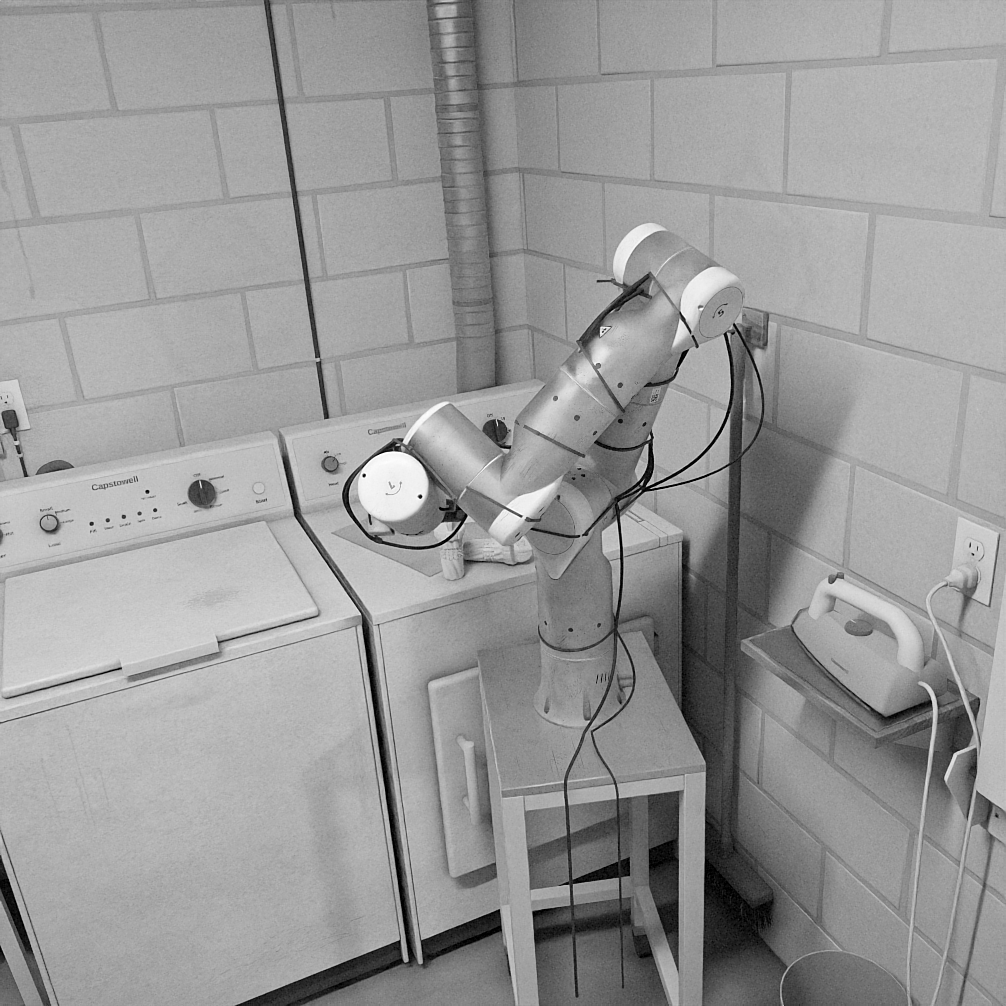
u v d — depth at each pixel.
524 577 1.953
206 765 1.823
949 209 1.336
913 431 1.482
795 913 2.073
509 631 1.984
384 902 2.107
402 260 2.454
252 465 2.255
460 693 1.947
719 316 1.324
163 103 2.123
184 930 1.922
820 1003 1.857
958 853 1.588
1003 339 1.302
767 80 1.605
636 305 1.406
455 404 2.437
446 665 1.948
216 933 1.955
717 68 1.713
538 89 2.314
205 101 2.155
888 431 1.529
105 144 2.104
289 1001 2.112
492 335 2.515
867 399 1.555
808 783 1.928
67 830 1.751
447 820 2.042
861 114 1.439
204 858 1.887
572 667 1.619
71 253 2.145
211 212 2.235
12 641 1.791
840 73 1.459
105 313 2.212
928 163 1.351
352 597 1.968
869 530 1.614
